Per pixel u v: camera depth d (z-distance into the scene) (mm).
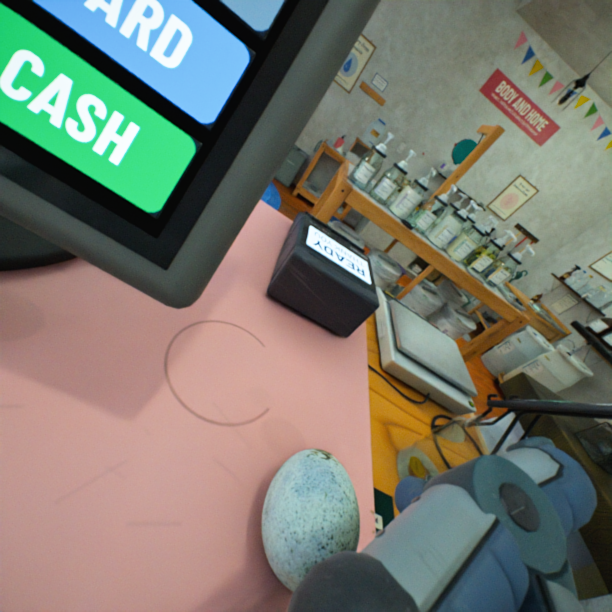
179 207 75
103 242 73
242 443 148
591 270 3804
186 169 73
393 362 504
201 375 161
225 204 77
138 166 71
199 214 76
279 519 107
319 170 4257
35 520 96
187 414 143
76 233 72
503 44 3279
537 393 843
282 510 109
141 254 75
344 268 243
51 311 141
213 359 173
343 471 127
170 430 134
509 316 2201
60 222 71
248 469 141
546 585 56
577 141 3650
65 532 97
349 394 218
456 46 3337
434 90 3568
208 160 75
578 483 60
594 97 3415
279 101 76
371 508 164
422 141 3870
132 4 67
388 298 679
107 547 100
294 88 76
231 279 232
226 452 141
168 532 110
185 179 74
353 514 112
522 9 3038
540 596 54
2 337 123
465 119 3678
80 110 68
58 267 158
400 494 99
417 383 526
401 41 3377
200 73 71
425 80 3529
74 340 137
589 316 3527
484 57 3354
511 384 918
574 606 53
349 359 247
